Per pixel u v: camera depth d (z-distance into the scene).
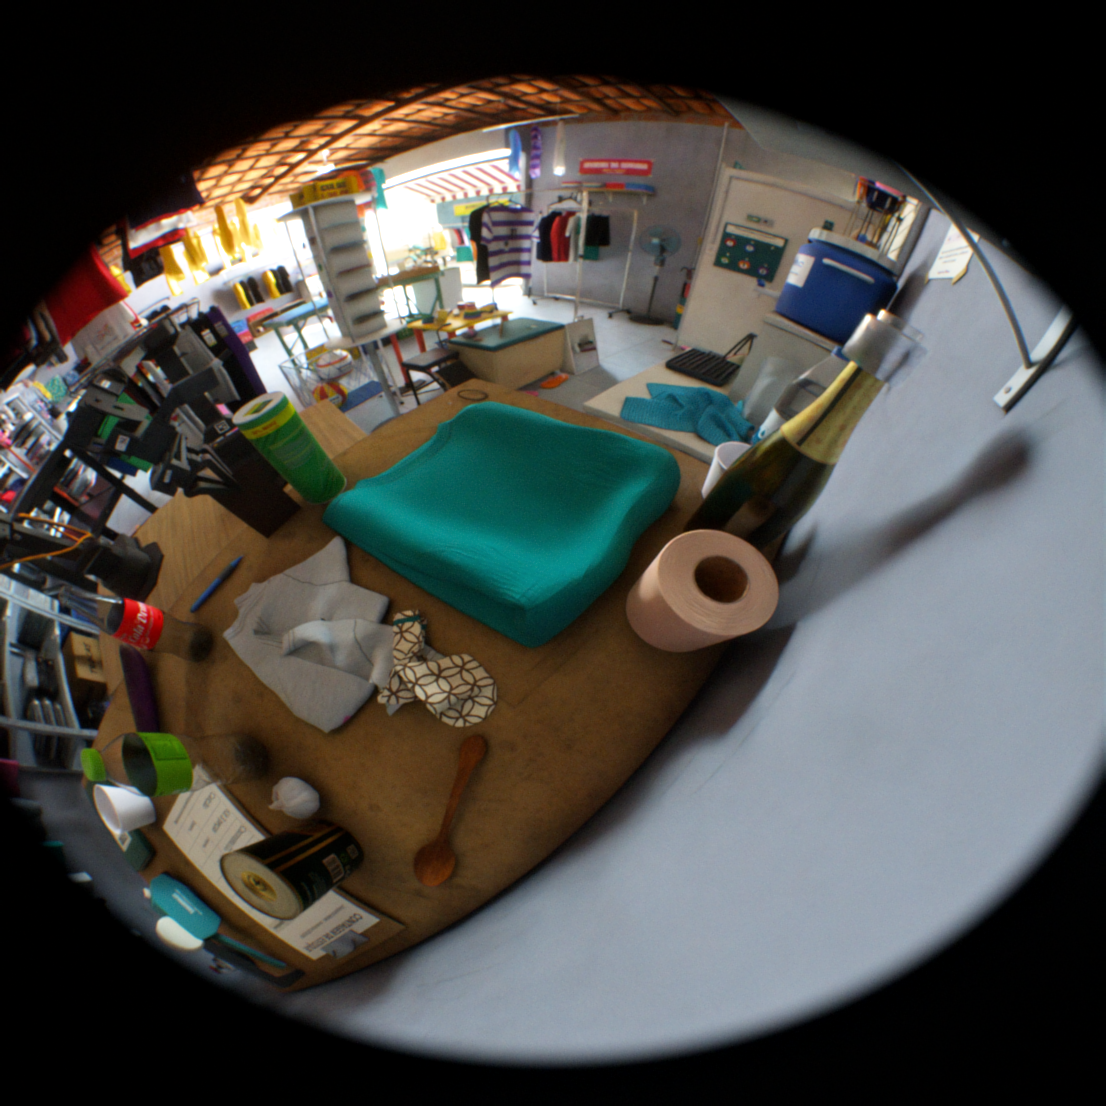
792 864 0.063
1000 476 0.069
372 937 0.125
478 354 1.436
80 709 0.523
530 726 0.276
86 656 0.667
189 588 0.323
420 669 0.277
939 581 0.101
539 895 0.159
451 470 0.395
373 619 0.307
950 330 0.101
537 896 0.159
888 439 0.219
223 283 1.976
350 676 0.268
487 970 0.071
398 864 0.196
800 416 0.183
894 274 0.194
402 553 0.311
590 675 0.300
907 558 0.136
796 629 0.223
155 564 0.436
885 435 0.228
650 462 0.343
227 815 0.184
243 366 0.860
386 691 0.261
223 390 0.778
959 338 0.090
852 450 0.309
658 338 2.435
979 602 0.070
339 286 0.678
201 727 0.238
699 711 0.272
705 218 1.312
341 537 0.366
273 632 0.278
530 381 1.793
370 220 2.270
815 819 0.077
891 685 0.098
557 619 0.266
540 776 0.254
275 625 0.290
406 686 0.272
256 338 3.283
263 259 2.097
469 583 0.280
